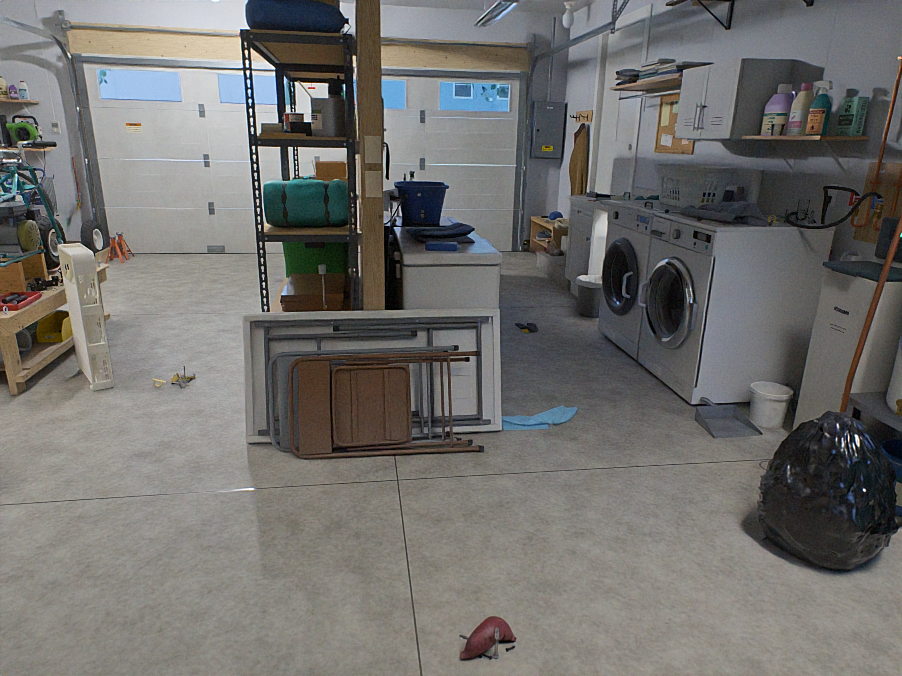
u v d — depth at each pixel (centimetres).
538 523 239.7
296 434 288.6
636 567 216.5
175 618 190.3
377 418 288.0
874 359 265.2
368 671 172.7
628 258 408.4
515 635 186.0
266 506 247.3
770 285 330.2
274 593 201.0
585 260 540.4
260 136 277.0
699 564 218.8
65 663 174.3
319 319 296.1
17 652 177.8
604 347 443.4
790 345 342.8
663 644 184.1
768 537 229.4
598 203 505.7
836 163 338.0
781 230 321.9
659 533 235.4
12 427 309.1
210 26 687.5
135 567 212.1
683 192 401.7
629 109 597.7
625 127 607.3
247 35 264.0
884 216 306.3
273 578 207.7
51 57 675.6
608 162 649.7
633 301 411.1
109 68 680.7
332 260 362.9
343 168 507.4
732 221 327.8
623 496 259.0
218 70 696.3
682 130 430.8
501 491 260.7
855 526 204.1
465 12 719.3
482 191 776.8
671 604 199.8
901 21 297.8
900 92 298.7
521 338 459.6
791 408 340.0
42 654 177.2
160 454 285.6
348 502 250.9
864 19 318.7
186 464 277.4
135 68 684.6
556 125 759.4
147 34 681.4
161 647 179.8
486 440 304.1
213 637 183.4
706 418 332.2
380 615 192.6
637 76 516.1
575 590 204.9
